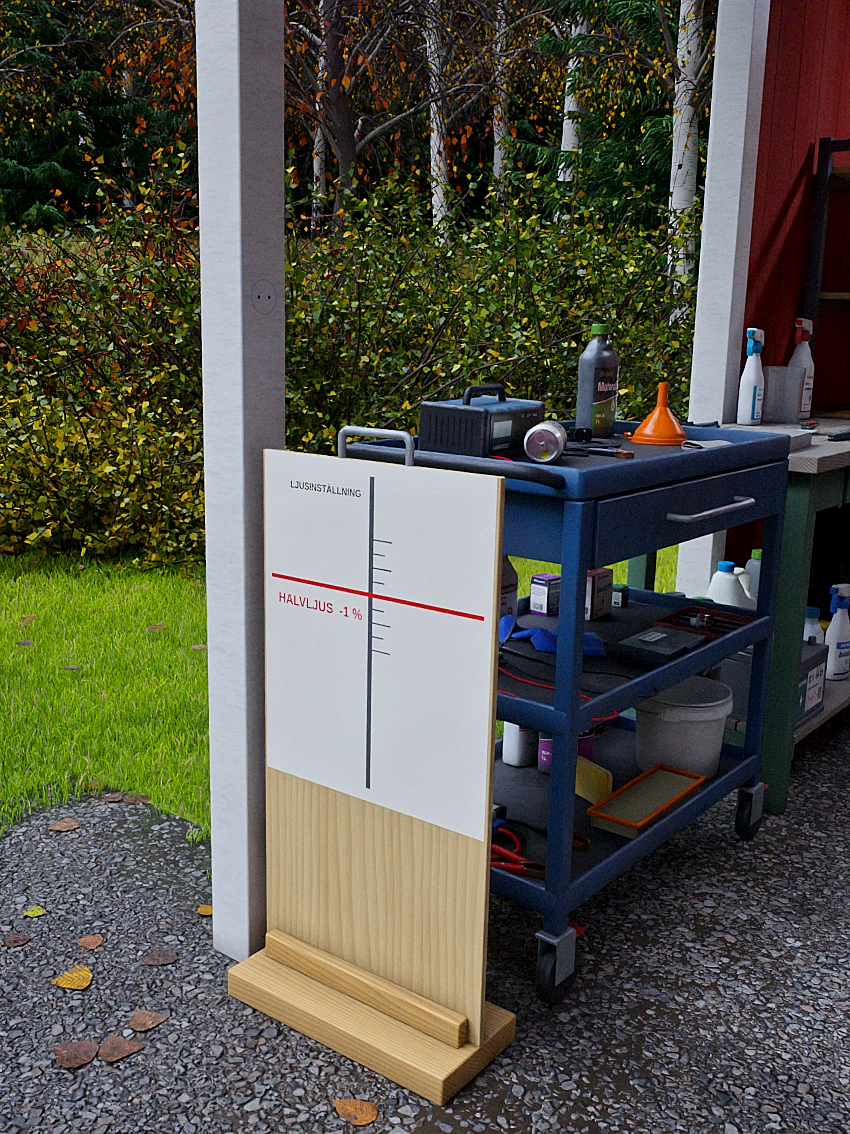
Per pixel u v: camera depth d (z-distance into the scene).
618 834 1.992
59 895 2.063
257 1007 1.733
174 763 2.603
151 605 3.964
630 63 11.380
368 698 1.611
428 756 1.560
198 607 4.025
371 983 1.668
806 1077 1.610
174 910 2.021
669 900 2.097
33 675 3.281
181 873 2.155
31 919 1.980
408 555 1.524
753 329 2.875
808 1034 1.709
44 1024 1.690
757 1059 1.647
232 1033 1.679
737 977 1.854
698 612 2.324
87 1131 1.471
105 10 16.917
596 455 2.021
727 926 2.011
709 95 11.628
